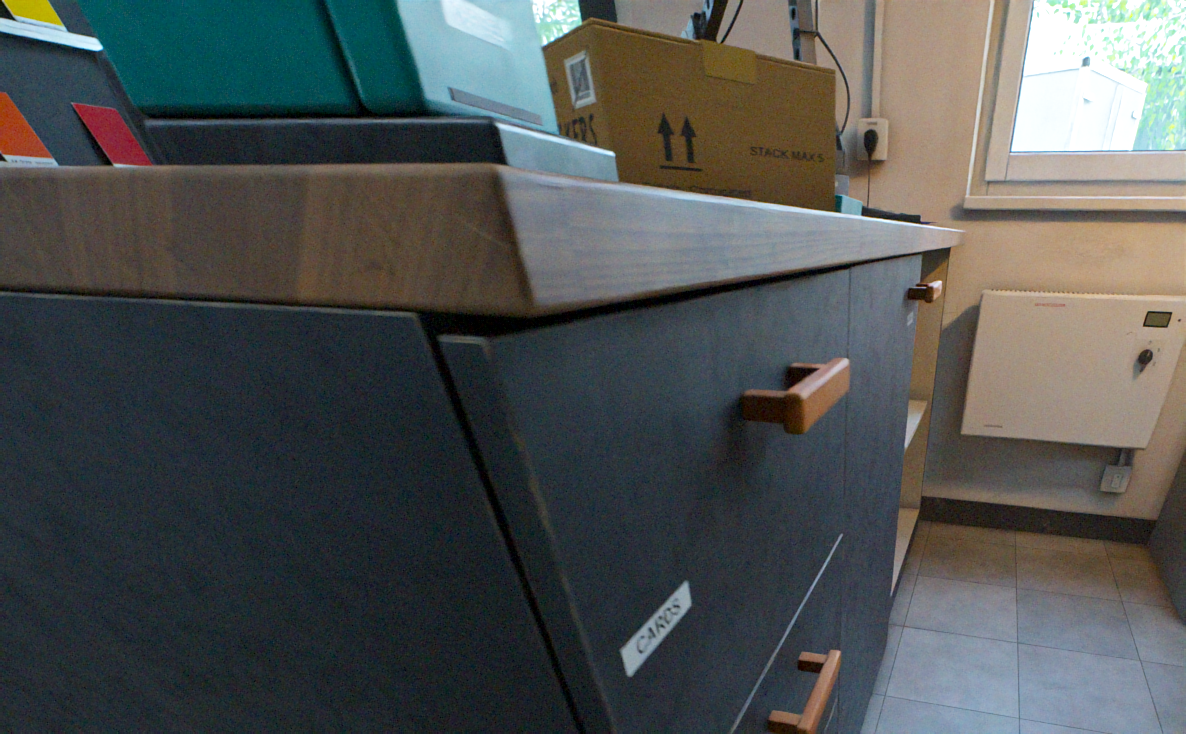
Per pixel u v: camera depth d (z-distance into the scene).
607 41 0.385
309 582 0.249
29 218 0.173
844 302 0.538
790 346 0.413
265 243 0.160
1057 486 2.064
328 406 0.189
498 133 0.232
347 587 0.244
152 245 0.168
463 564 0.219
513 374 0.175
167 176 0.155
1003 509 2.158
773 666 0.505
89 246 0.174
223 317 0.178
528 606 0.225
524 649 0.241
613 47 0.388
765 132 0.472
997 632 1.630
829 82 0.485
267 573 0.252
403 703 0.291
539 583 0.218
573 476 0.209
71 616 0.320
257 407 0.196
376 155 0.240
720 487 0.335
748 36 1.544
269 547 0.241
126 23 0.225
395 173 0.141
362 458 0.199
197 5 0.219
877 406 0.803
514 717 0.274
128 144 1.596
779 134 0.480
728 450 0.337
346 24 0.216
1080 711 1.362
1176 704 1.388
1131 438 1.828
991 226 1.663
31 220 0.173
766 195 0.497
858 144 1.590
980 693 1.411
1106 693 1.418
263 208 0.154
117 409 0.213
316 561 0.239
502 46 0.266
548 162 0.263
